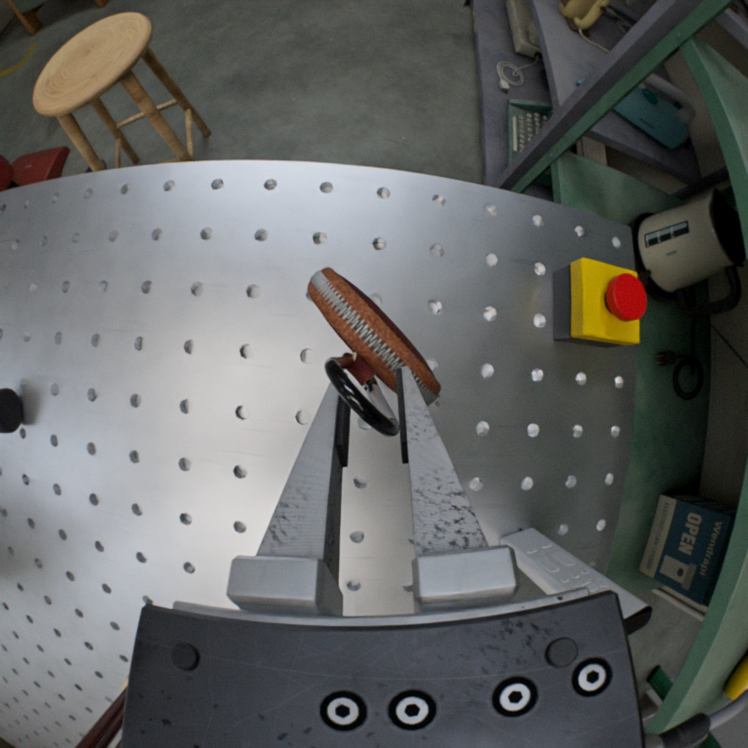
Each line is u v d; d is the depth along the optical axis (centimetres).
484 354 34.6
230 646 6.1
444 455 10.4
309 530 8.9
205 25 105.4
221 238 32.1
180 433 31.4
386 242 33.8
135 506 31.5
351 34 112.1
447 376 34.2
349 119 111.2
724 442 61.8
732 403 60.7
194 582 31.1
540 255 35.5
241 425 32.1
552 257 35.7
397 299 33.8
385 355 14.9
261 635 6.3
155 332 31.3
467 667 5.6
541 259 35.5
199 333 31.8
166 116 103.9
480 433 35.4
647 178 87.5
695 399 65.9
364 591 32.9
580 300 30.8
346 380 9.8
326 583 7.8
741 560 21.9
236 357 32.2
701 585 45.5
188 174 31.8
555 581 24.3
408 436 11.1
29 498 28.9
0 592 27.1
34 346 29.5
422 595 7.2
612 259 36.7
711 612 23.2
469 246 34.7
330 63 111.0
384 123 112.5
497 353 34.8
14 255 29.1
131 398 31.1
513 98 104.6
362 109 111.8
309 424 32.7
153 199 31.4
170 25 103.4
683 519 55.8
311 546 8.6
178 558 31.0
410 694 5.3
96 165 67.8
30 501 28.9
